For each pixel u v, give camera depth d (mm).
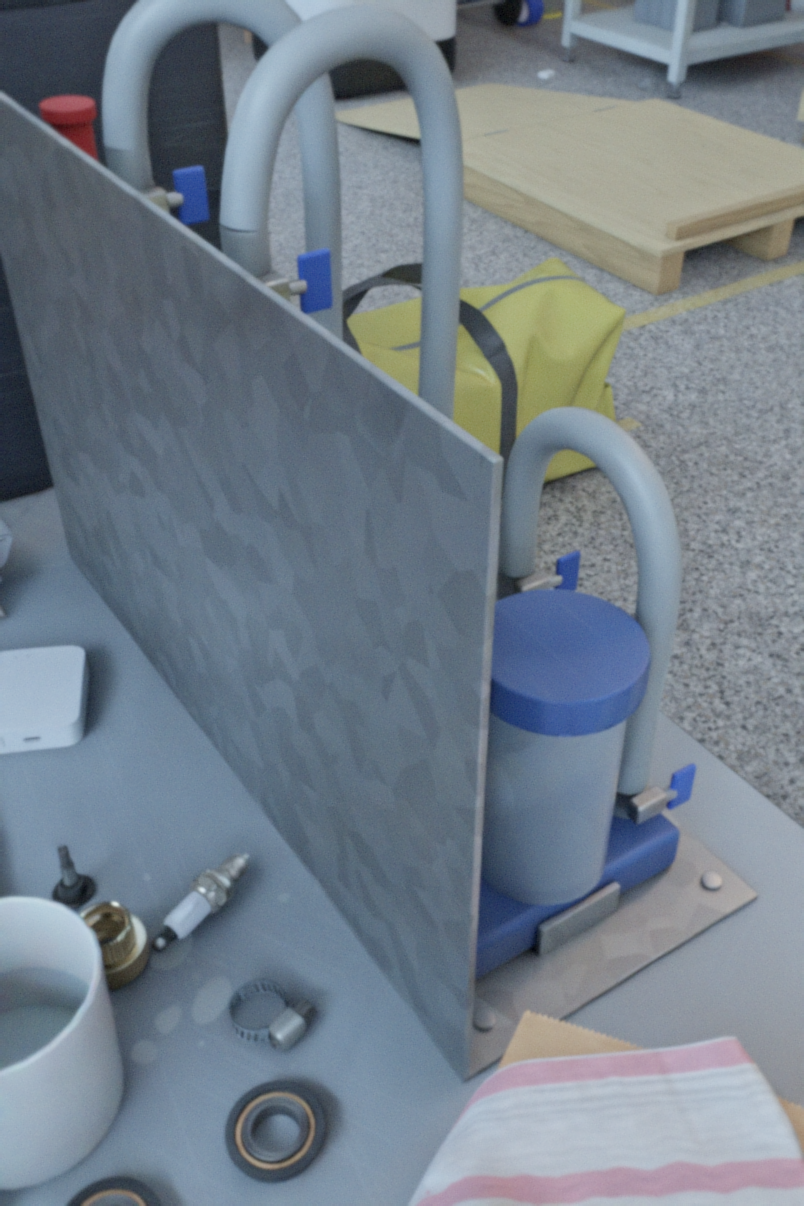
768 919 491
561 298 2007
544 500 2121
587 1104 360
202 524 465
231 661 495
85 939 403
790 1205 336
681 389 2450
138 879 504
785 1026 453
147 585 566
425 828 381
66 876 489
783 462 2223
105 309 472
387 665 362
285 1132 419
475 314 1954
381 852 422
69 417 577
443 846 374
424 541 314
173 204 469
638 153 3272
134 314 445
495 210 3216
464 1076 429
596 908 477
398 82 4076
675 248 2763
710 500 2121
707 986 466
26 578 671
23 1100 371
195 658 540
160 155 672
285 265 2946
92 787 546
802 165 3190
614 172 3153
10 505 729
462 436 281
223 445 415
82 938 406
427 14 4011
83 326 505
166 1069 437
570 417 435
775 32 4185
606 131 3423
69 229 475
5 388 690
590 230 2926
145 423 481
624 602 1886
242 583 449
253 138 380
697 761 561
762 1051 444
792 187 2956
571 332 1989
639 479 415
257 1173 400
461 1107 426
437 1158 348
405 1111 425
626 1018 454
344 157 3583
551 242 3064
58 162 457
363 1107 426
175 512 489
